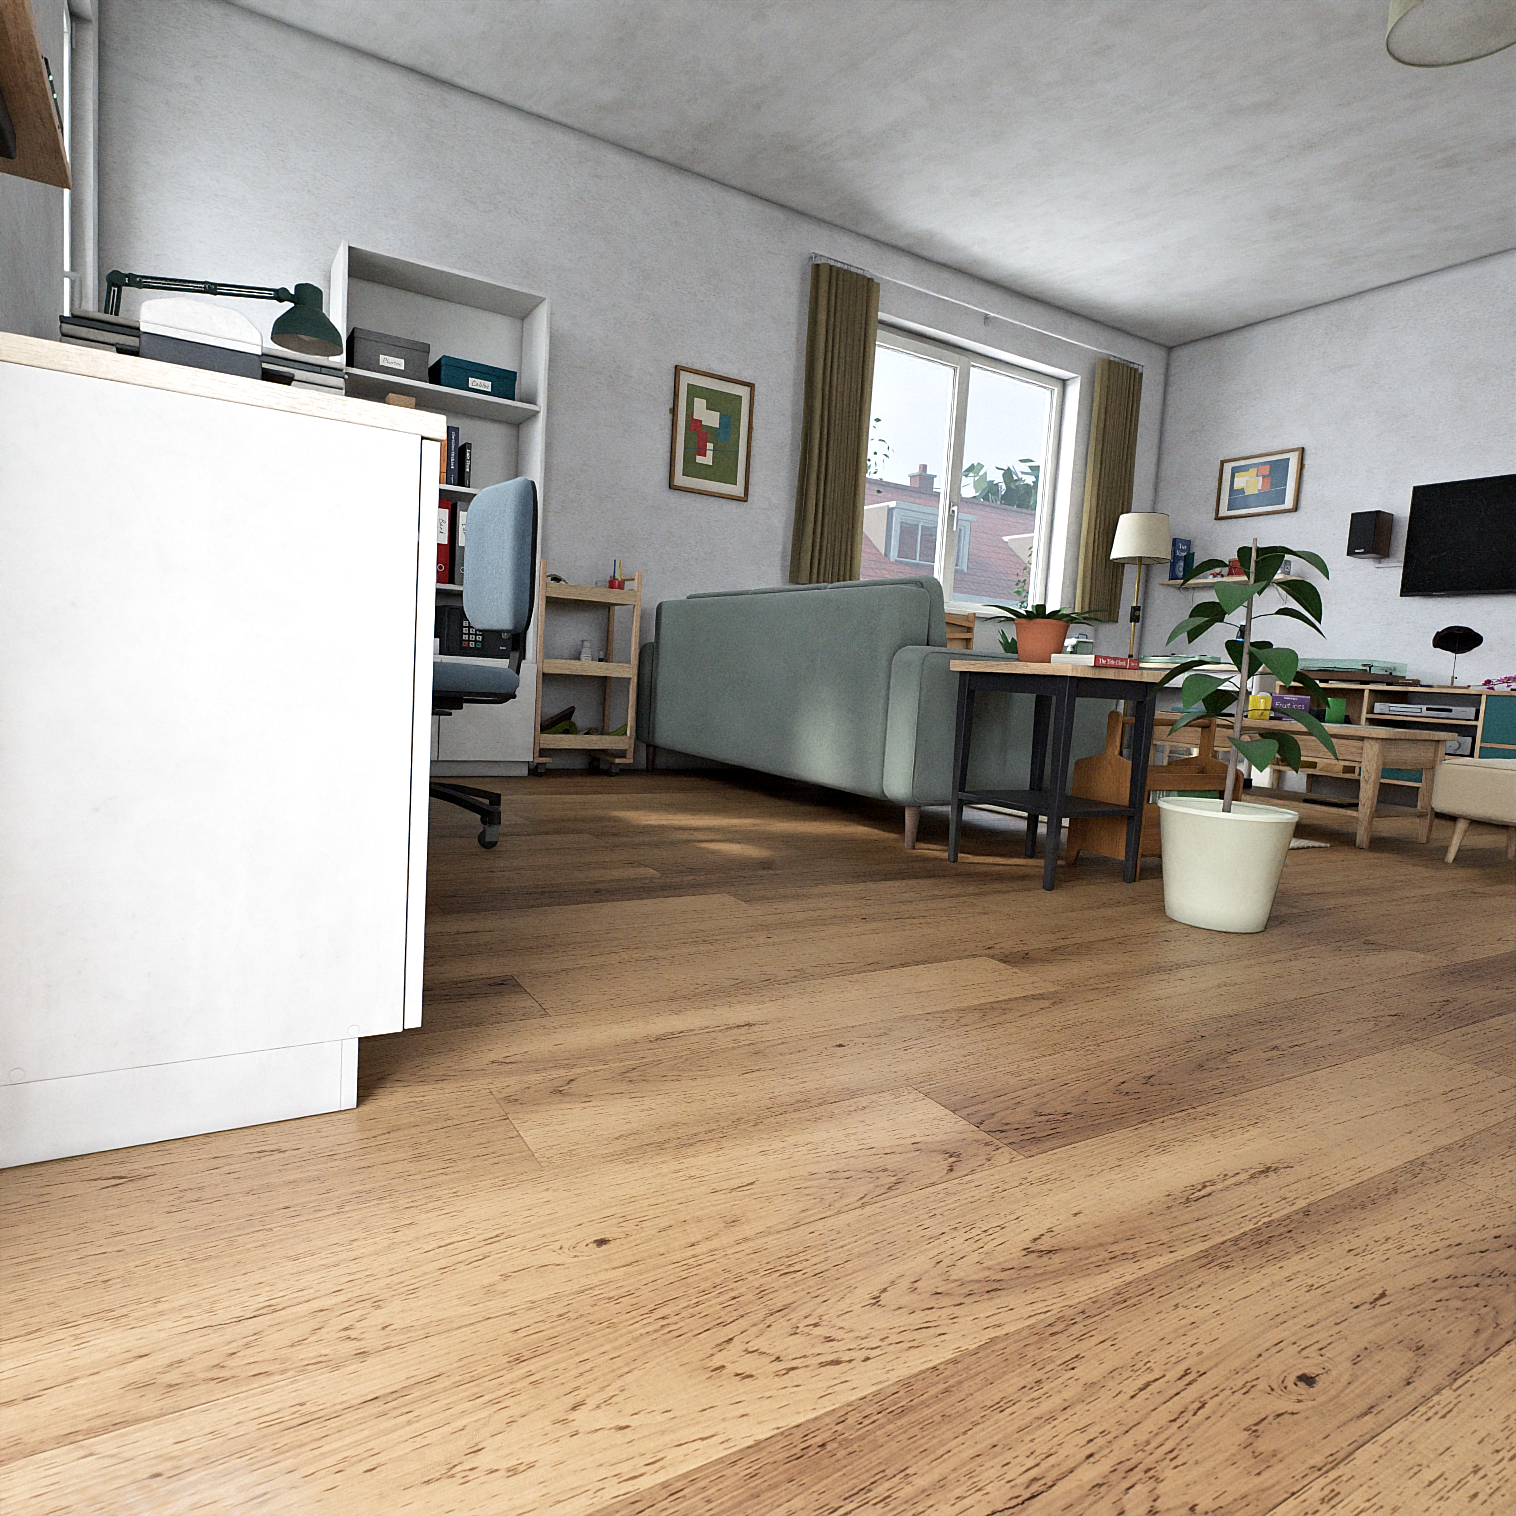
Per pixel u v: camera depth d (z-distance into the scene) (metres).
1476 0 2.740
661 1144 0.990
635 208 4.233
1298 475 5.419
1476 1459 0.639
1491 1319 0.789
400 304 3.752
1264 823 1.993
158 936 0.909
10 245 1.604
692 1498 0.571
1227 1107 1.168
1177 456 6.102
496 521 2.585
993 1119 1.095
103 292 3.293
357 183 3.658
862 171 4.244
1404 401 4.972
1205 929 2.067
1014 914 2.092
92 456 0.843
